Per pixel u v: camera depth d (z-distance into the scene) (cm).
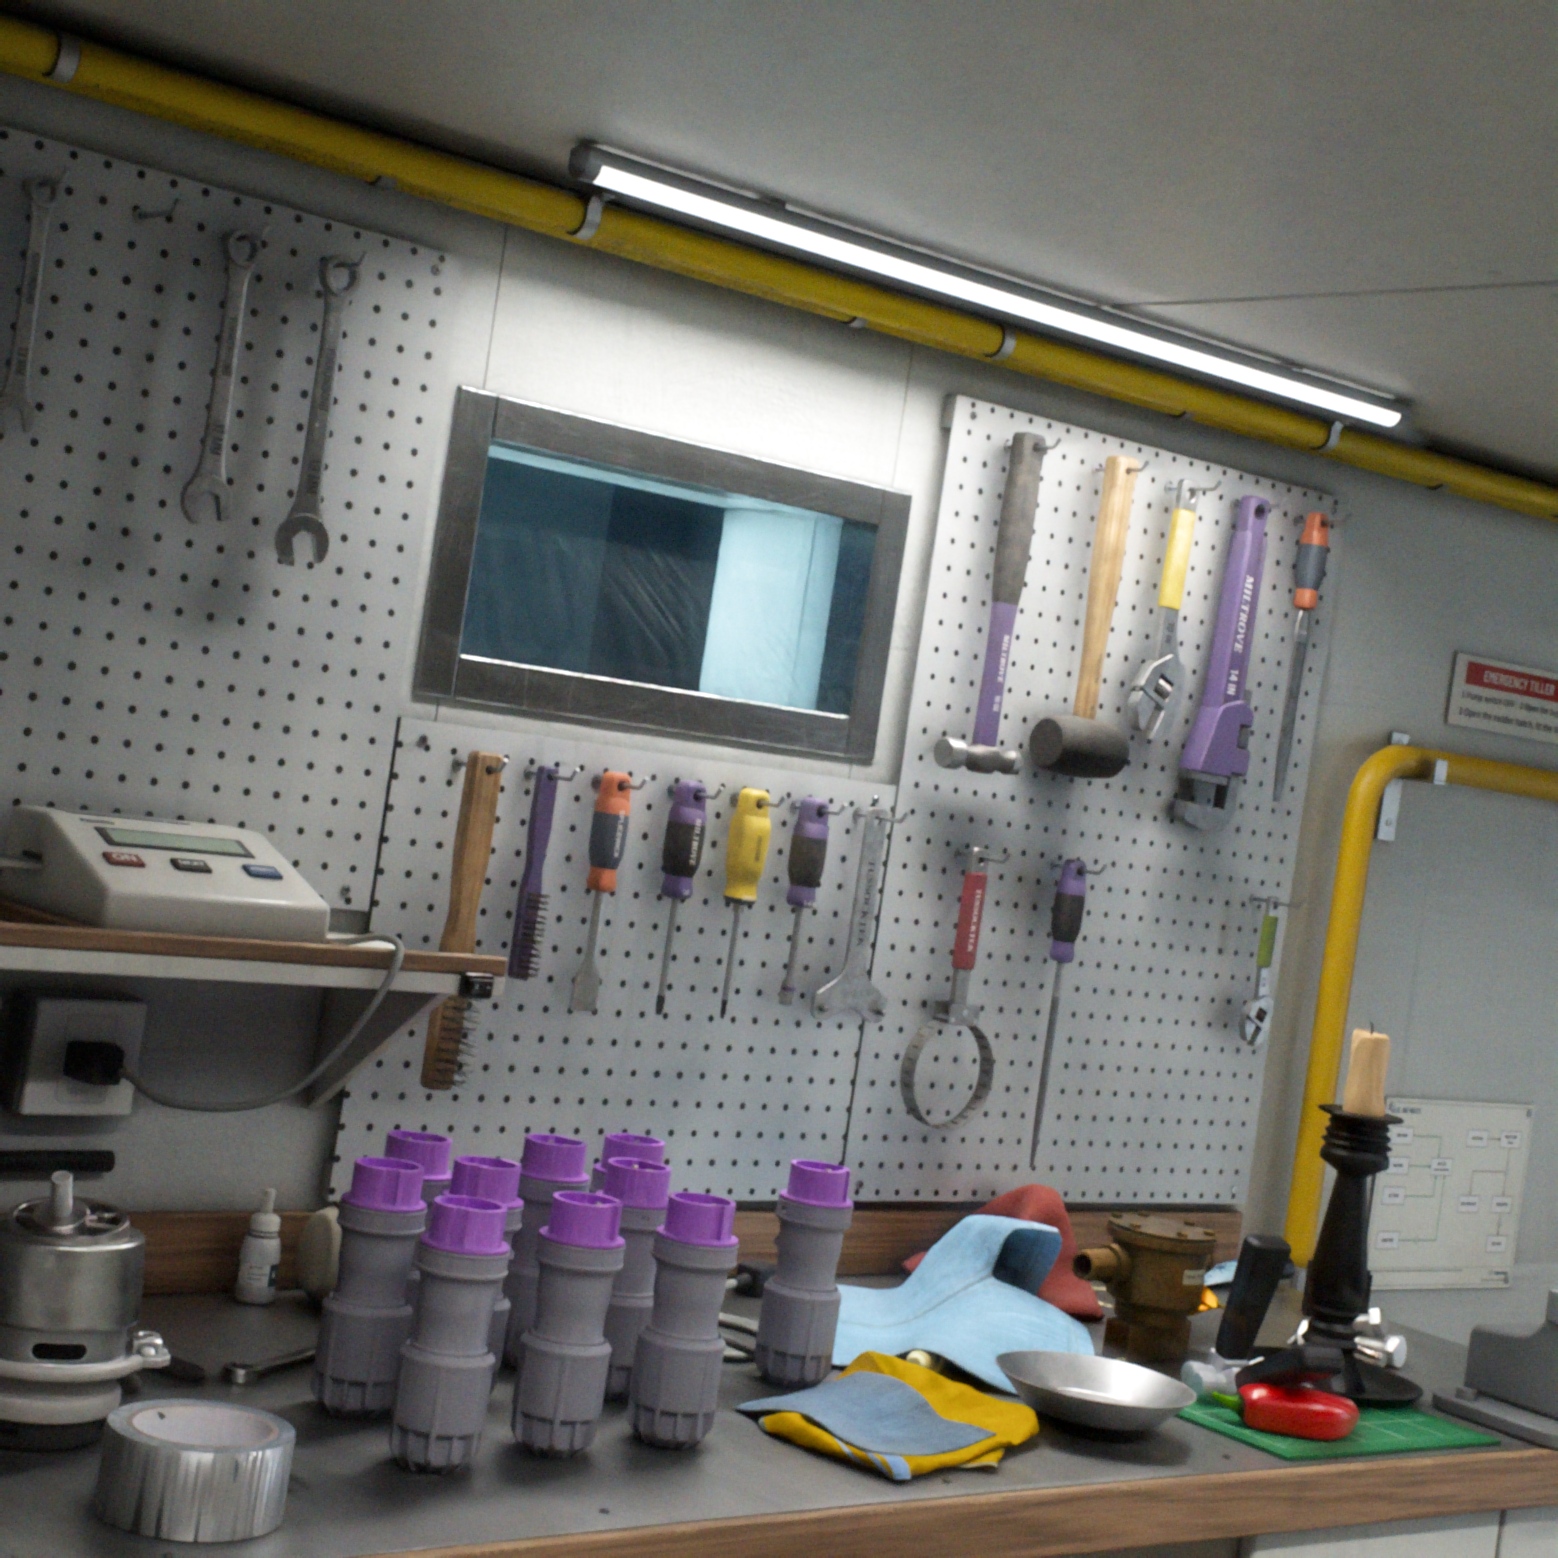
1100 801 262.4
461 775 214.5
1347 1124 228.4
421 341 208.4
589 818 223.0
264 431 200.5
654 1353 178.6
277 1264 203.7
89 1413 160.6
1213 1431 208.3
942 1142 253.0
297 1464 164.2
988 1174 257.3
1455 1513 212.8
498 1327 182.1
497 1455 172.1
